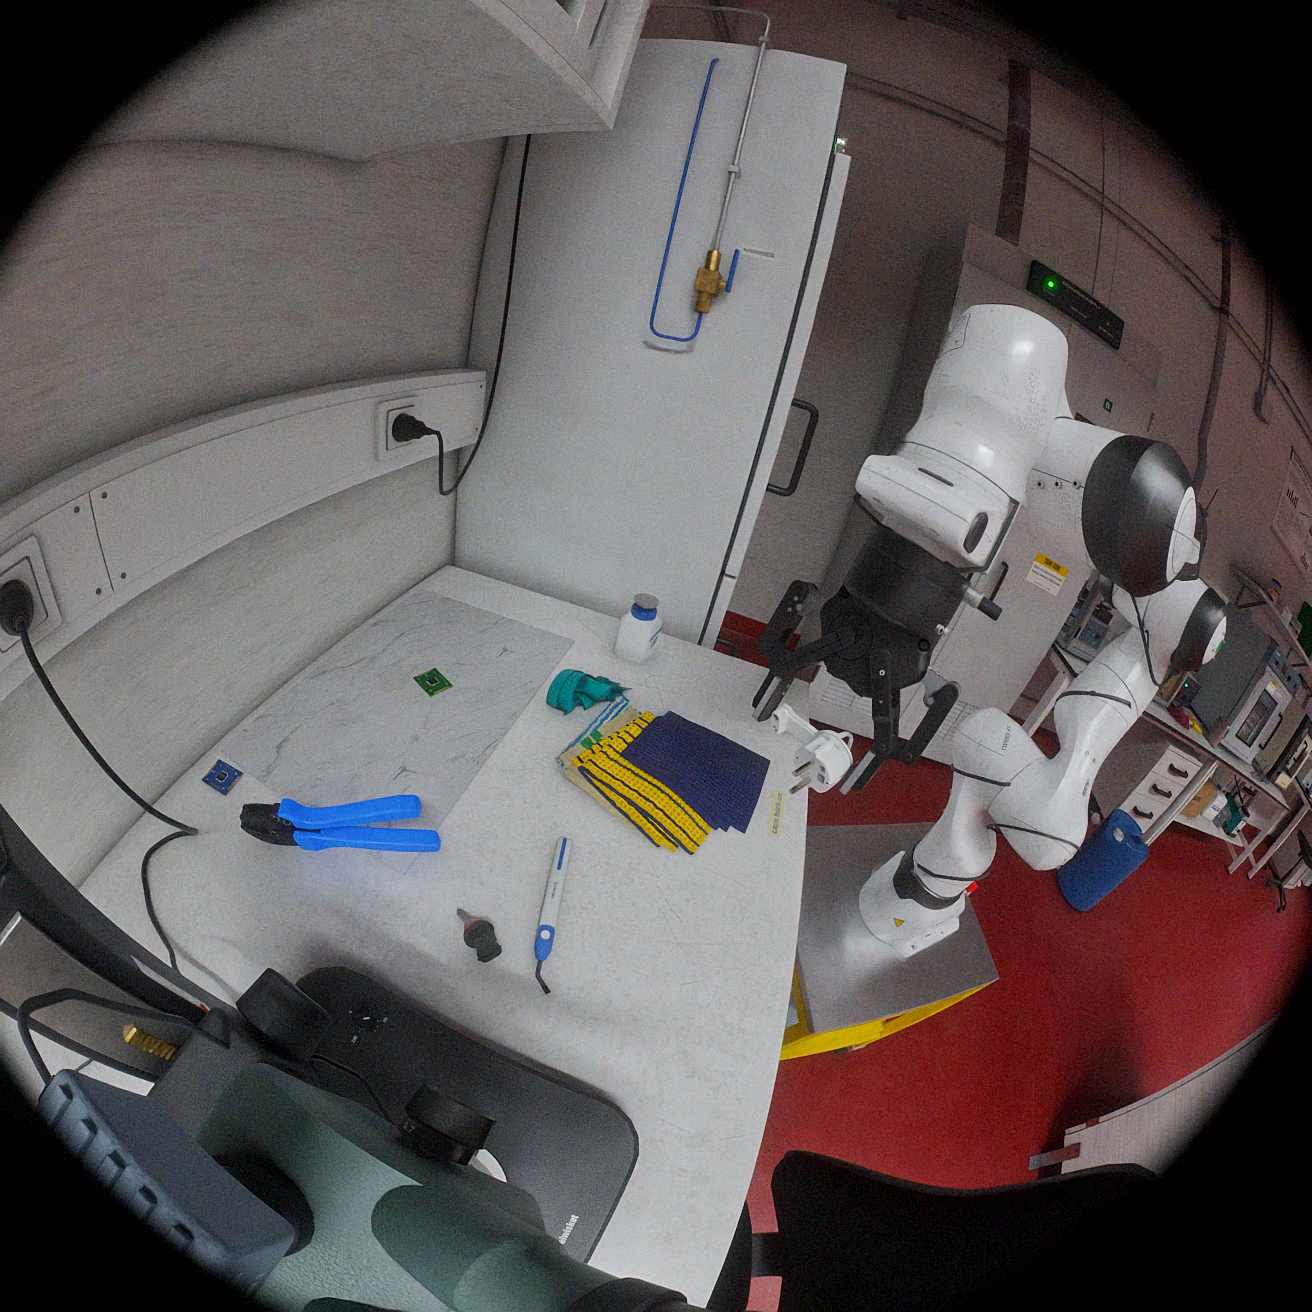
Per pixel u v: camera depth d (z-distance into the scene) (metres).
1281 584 0.931
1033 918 1.225
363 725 0.580
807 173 0.437
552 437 0.788
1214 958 0.794
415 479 0.764
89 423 0.207
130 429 0.256
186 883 0.333
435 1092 0.126
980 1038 0.869
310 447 0.442
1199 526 0.164
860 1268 0.134
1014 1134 0.560
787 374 0.629
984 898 1.309
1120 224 0.682
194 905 0.320
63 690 0.248
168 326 0.242
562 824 0.533
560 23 0.132
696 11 0.545
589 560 0.895
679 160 0.474
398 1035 0.283
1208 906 1.099
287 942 0.336
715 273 0.546
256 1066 0.087
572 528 0.870
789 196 0.469
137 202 0.118
